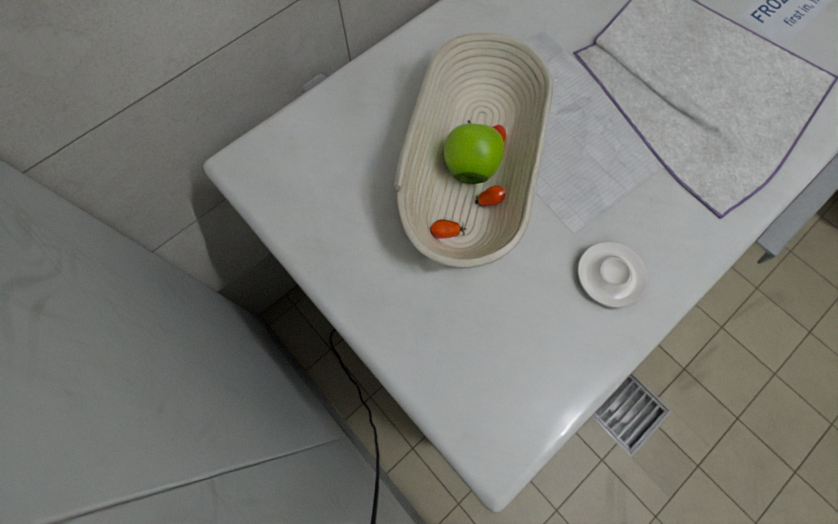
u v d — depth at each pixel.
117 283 0.567
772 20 0.717
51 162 0.602
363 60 0.697
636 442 1.314
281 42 0.719
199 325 0.753
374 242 0.594
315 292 0.574
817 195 0.626
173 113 0.677
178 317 0.684
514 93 0.641
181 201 0.825
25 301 0.361
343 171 0.631
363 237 0.597
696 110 0.639
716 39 0.702
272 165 0.635
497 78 0.646
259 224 0.606
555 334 0.552
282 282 1.381
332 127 0.656
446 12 0.729
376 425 1.331
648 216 0.604
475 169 0.555
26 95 0.523
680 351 1.397
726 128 0.630
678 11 0.723
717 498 1.260
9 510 0.219
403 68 0.691
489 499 0.493
